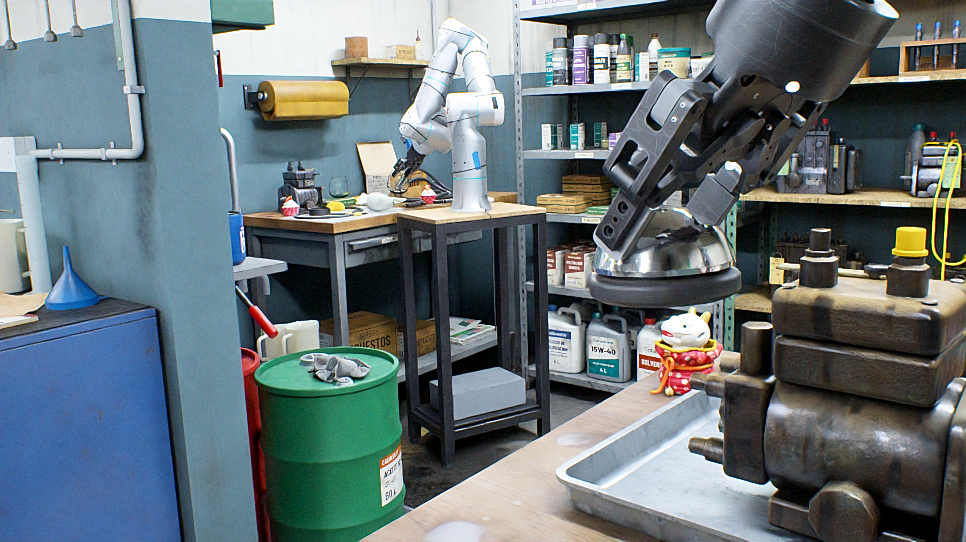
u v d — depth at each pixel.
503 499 0.640
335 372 2.177
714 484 0.649
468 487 0.662
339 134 3.755
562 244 3.773
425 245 3.431
